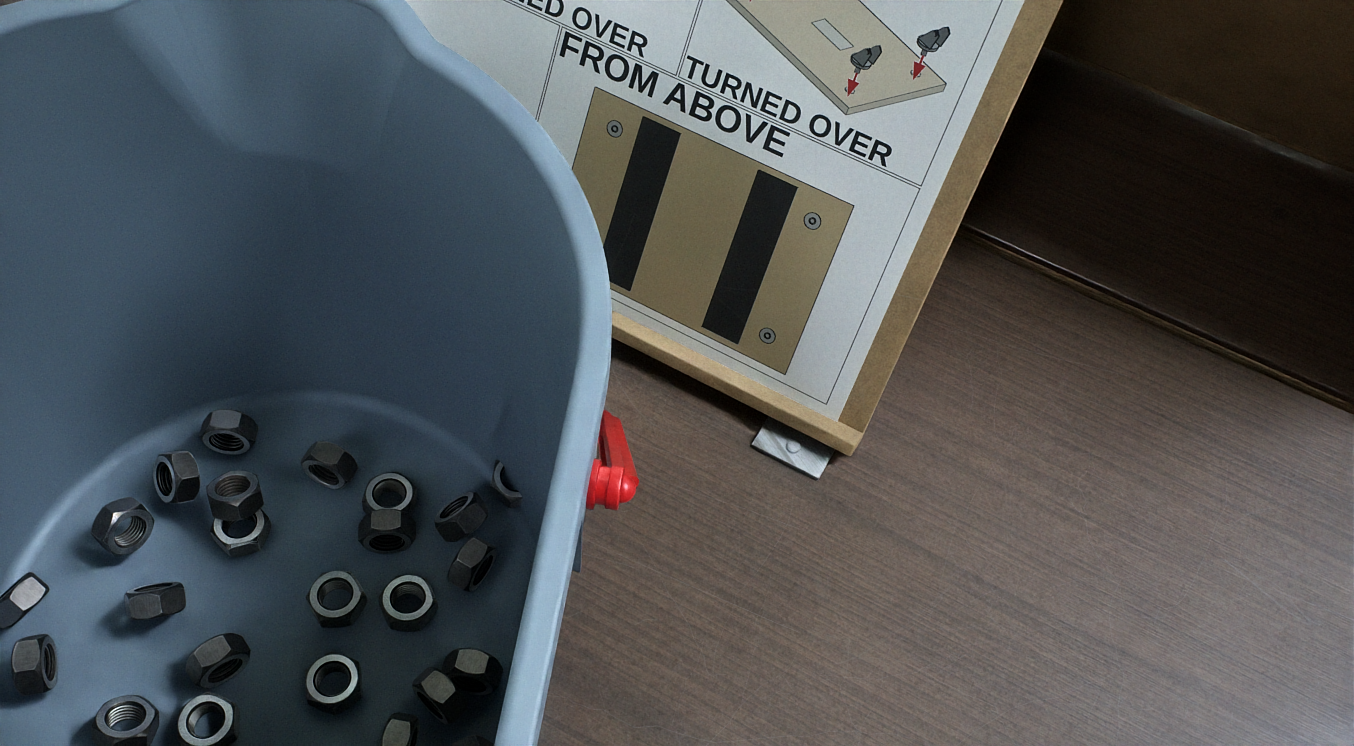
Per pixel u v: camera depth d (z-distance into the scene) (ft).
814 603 2.260
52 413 2.118
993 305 2.608
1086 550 2.346
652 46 2.252
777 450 2.397
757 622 2.236
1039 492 2.400
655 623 2.223
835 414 2.389
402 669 2.133
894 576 2.296
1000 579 2.306
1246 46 2.517
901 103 2.125
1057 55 2.973
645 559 2.281
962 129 2.104
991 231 2.703
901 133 2.144
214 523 2.168
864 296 2.278
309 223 2.019
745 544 2.308
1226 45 2.551
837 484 2.381
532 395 1.964
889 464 2.409
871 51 2.112
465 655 2.048
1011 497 2.391
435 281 2.021
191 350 2.219
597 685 2.162
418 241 1.969
